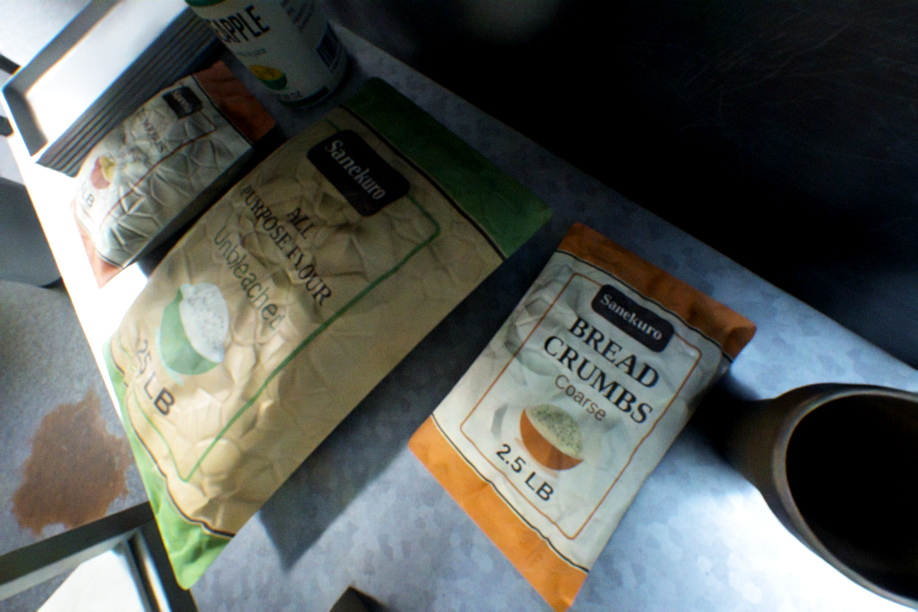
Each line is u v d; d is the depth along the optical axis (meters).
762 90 0.213
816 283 0.300
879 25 0.158
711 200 0.313
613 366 0.226
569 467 0.214
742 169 0.266
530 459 0.221
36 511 0.708
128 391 0.277
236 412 0.231
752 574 0.226
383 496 0.299
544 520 0.221
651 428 0.214
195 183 0.410
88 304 0.469
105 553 0.396
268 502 0.324
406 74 0.442
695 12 0.207
